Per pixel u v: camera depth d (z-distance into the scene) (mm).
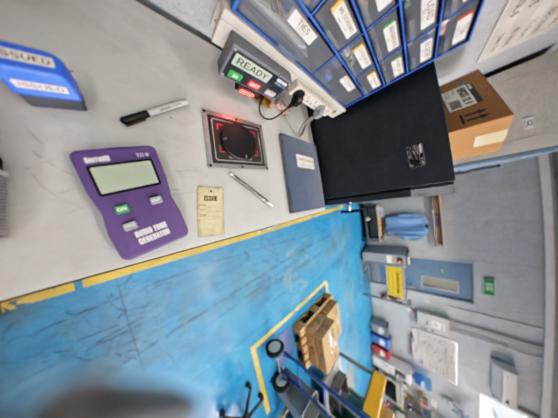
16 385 472
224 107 362
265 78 298
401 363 3370
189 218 289
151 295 830
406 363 3343
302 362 1620
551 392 1841
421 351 3135
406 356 3393
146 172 209
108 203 178
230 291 1197
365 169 538
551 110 477
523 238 1967
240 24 213
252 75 285
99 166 172
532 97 502
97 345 643
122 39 222
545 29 393
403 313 3369
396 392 3232
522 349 2052
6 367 464
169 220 229
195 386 919
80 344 605
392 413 1393
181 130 288
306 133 625
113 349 680
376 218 3615
